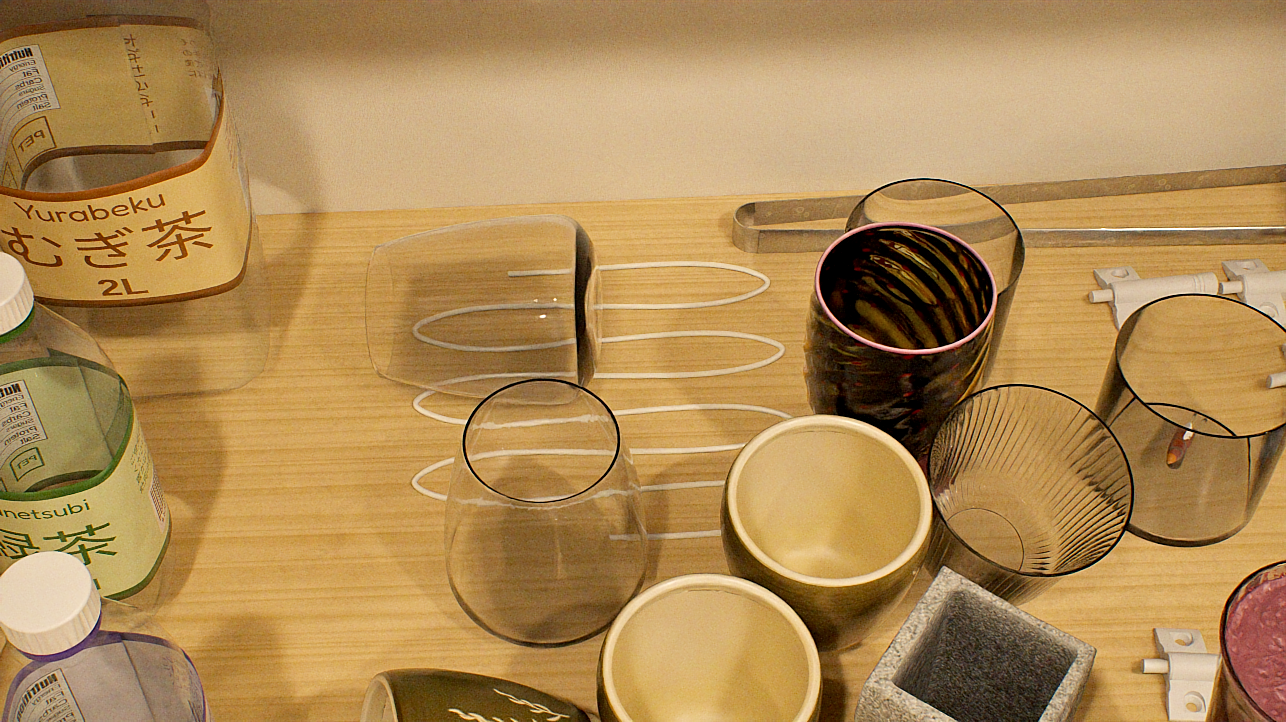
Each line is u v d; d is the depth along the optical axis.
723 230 0.965
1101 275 0.941
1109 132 0.968
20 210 0.758
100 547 0.736
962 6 0.893
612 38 0.892
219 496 0.849
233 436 0.872
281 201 0.962
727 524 0.741
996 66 0.925
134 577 0.761
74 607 0.568
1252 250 0.961
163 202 0.765
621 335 0.917
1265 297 0.930
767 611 0.723
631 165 0.960
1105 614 0.816
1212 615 0.816
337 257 0.948
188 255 0.795
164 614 0.808
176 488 0.852
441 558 0.829
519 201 0.975
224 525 0.839
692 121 0.939
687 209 0.974
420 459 0.865
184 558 0.827
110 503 0.720
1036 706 0.714
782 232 0.941
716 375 0.901
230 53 0.881
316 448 0.868
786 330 0.920
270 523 0.840
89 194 0.748
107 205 0.755
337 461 0.863
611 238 0.960
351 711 0.779
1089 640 0.807
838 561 0.814
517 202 0.975
